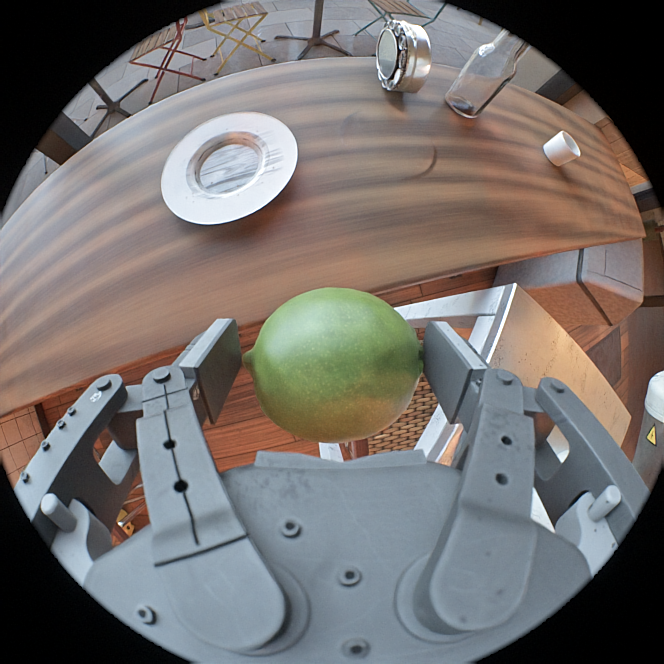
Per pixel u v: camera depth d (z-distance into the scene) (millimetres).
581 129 238
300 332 85
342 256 203
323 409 82
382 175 203
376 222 204
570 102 270
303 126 194
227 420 1176
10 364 162
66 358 178
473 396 69
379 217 204
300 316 88
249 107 187
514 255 219
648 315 1594
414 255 208
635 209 262
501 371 64
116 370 188
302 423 88
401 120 203
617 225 247
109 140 169
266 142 179
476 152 212
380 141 202
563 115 231
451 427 199
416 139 205
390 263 207
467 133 210
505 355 196
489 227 215
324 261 201
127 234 182
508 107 216
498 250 217
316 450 1224
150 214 184
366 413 84
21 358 166
